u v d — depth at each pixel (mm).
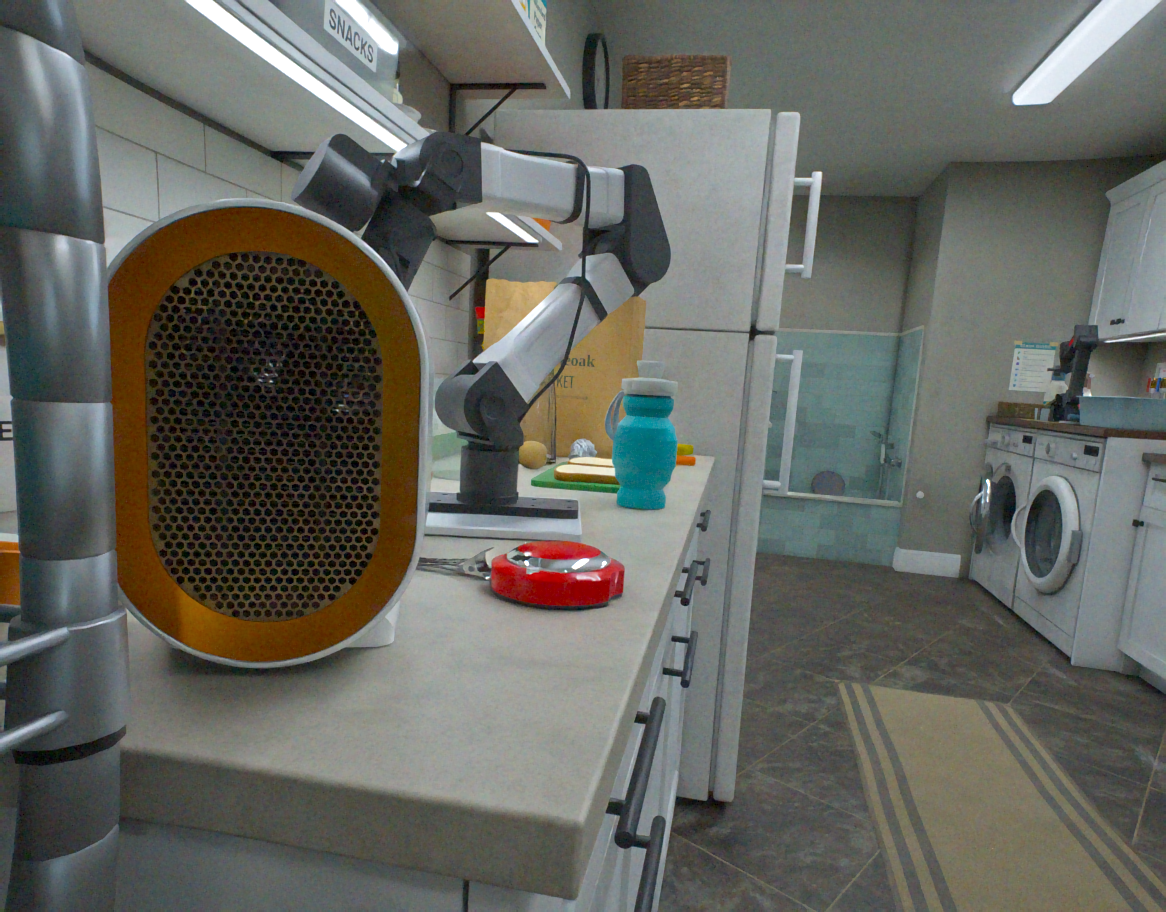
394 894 292
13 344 228
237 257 353
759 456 1732
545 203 772
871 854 1759
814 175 1666
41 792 248
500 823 274
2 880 324
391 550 377
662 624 559
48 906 254
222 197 934
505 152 733
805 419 5410
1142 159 4145
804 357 5354
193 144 881
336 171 637
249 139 983
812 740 2312
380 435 373
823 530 4813
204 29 670
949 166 4334
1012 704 2696
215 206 335
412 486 371
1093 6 2700
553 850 272
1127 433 2994
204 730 318
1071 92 3345
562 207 786
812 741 2305
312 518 373
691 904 1550
